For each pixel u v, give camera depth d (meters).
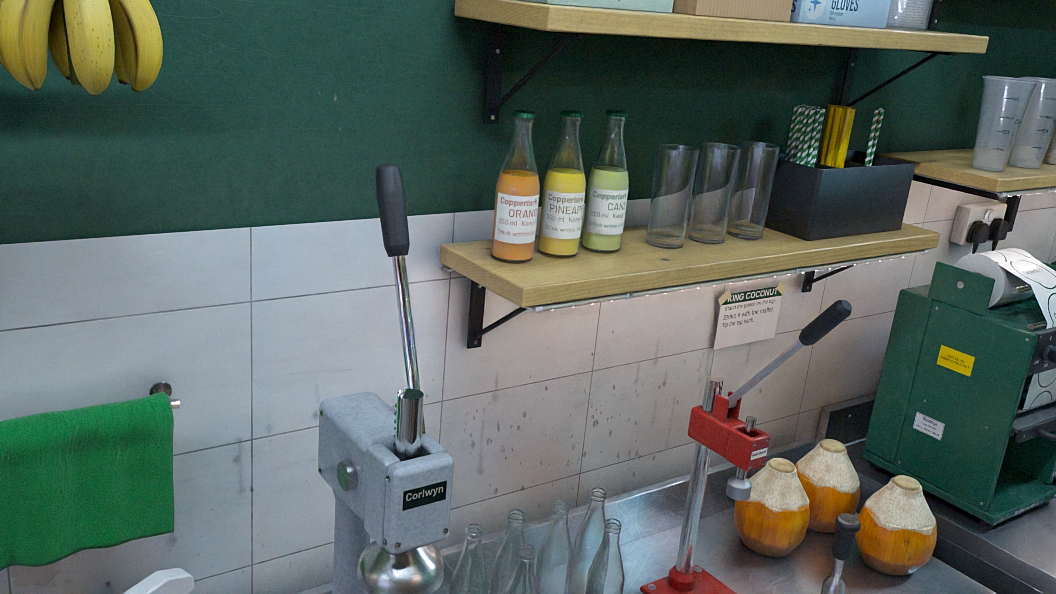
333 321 1.317
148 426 1.131
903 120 1.924
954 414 1.873
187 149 1.130
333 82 1.207
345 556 1.116
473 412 1.516
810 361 2.008
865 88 1.823
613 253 1.393
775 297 1.851
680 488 1.819
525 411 1.581
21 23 0.799
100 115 1.065
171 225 1.148
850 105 1.758
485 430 1.543
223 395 1.258
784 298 1.888
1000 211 2.189
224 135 1.150
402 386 1.420
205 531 1.307
